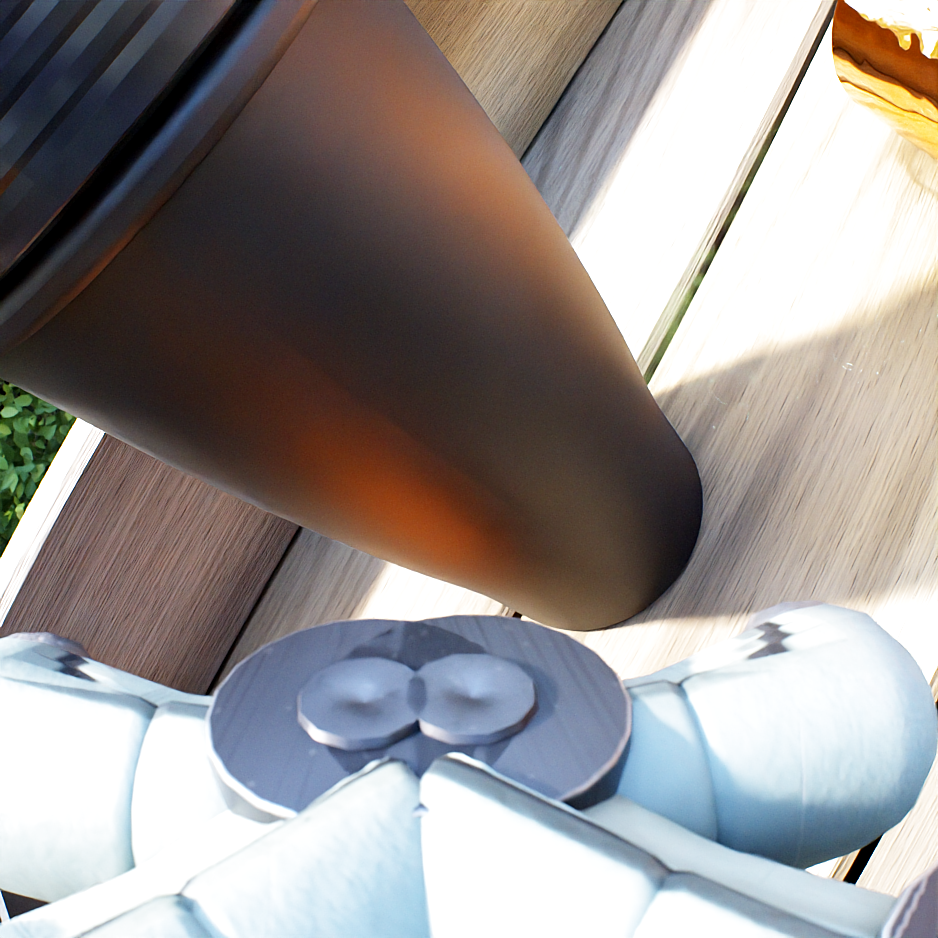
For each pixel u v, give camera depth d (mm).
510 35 283
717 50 279
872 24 181
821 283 219
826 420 203
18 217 68
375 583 264
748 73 266
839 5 192
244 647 285
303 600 278
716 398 224
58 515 224
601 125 296
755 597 195
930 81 168
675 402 230
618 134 289
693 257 248
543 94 305
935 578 173
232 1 68
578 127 302
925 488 182
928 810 154
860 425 197
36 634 51
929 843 151
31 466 2273
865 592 181
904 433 190
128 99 67
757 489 206
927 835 151
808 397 208
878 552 183
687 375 232
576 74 317
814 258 224
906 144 220
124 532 241
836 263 219
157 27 65
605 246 269
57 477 227
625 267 261
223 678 284
